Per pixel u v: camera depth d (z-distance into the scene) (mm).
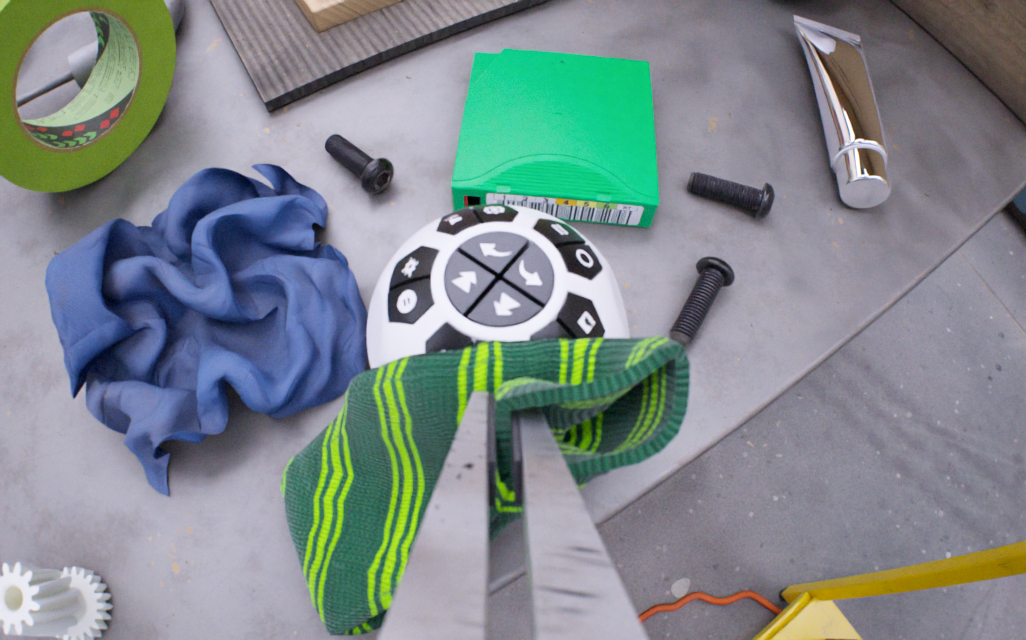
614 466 162
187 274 294
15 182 274
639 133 329
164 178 333
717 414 284
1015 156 374
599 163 318
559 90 340
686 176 345
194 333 281
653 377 176
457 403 192
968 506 1140
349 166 327
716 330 303
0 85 239
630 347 180
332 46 368
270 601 239
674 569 1088
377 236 319
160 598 235
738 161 352
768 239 328
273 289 285
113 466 259
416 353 204
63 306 237
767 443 1199
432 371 191
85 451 261
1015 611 1034
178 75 371
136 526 248
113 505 251
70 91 366
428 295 204
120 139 327
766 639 914
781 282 317
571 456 168
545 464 143
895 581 714
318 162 340
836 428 1216
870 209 342
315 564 224
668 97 372
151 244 295
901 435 1211
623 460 163
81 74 346
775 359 297
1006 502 1143
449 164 341
